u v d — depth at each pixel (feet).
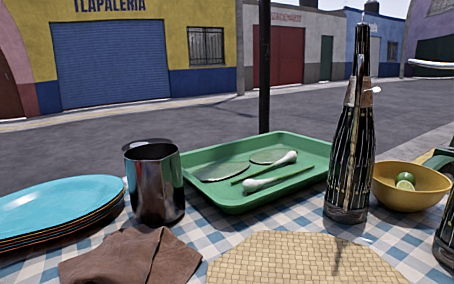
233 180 1.728
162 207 1.276
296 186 1.576
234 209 1.338
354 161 1.177
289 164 2.034
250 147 2.344
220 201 1.300
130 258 0.982
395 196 1.253
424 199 1.188
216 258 1.099
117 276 0.896
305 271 0.975
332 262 1.010
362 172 1.185
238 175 1.871
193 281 0.980
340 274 0.942
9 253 1.139
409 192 1.194
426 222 1.223
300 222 1.320
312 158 2.138
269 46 2.814
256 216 1.387
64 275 0.954
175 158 1.282
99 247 1.096
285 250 1.098
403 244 1.085
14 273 1.026
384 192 1.303
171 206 1.303
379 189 1.332
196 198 1.598
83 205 1.411
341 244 1.114
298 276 0.952
